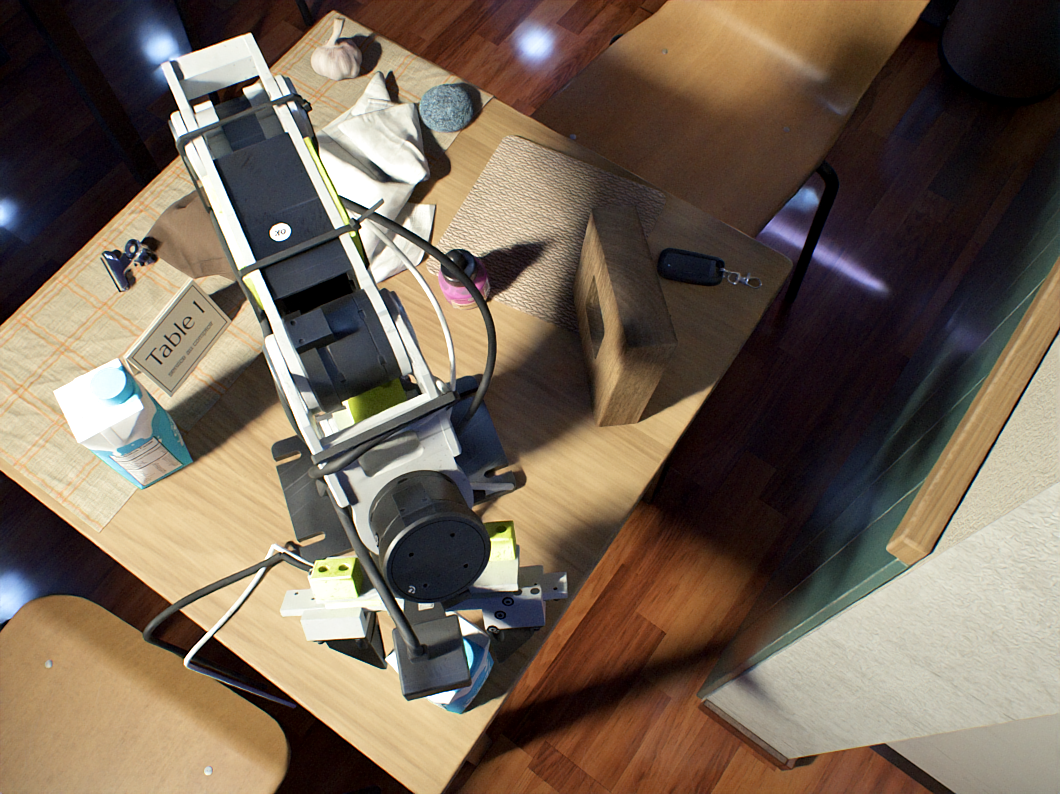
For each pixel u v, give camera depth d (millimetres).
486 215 1003
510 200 1011
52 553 1608
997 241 1590
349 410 575
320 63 1056
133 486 881
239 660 1533
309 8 2133
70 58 1579
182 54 2077
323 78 1087
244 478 885
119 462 815
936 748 1256
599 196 1013
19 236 1879
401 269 971
